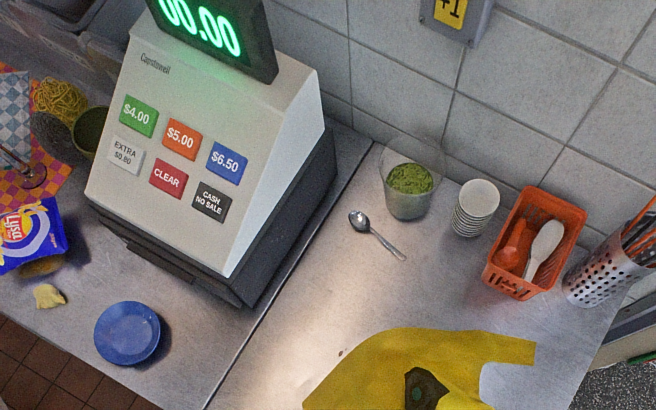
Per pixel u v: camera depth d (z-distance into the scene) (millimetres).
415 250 601
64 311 595
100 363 583
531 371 574
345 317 588
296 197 532
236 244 474
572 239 528
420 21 400
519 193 573
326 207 613
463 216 540
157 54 447
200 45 429
